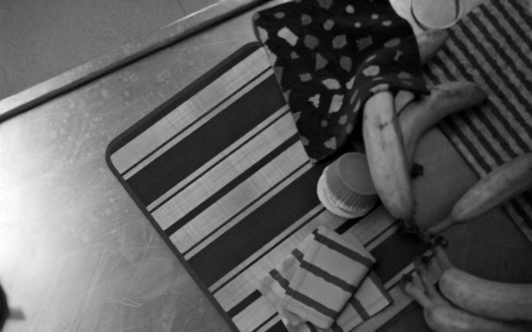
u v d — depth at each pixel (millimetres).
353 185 623
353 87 686
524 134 694
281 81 695
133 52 693
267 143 690
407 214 611
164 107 694
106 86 700
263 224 679
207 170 686
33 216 681
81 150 691
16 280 672
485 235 683
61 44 1622
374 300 665
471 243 682
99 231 680
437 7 716
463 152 690
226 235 677
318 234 667
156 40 695
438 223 685
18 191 684
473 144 692
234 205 681
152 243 679
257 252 675
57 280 673
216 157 688
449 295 613
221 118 693
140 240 679
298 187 684
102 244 678
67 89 694
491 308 585
